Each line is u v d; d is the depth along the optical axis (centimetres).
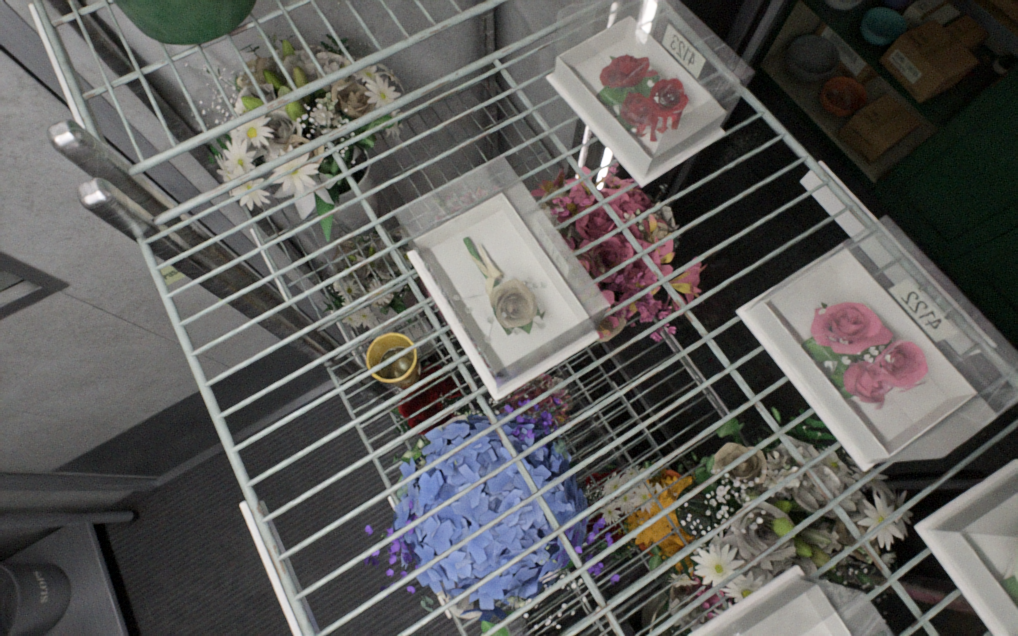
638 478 40.1
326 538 203.2
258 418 213.9
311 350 86.3
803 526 38.9
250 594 197.2
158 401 159.4
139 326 125.2
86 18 62.9
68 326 112.3
